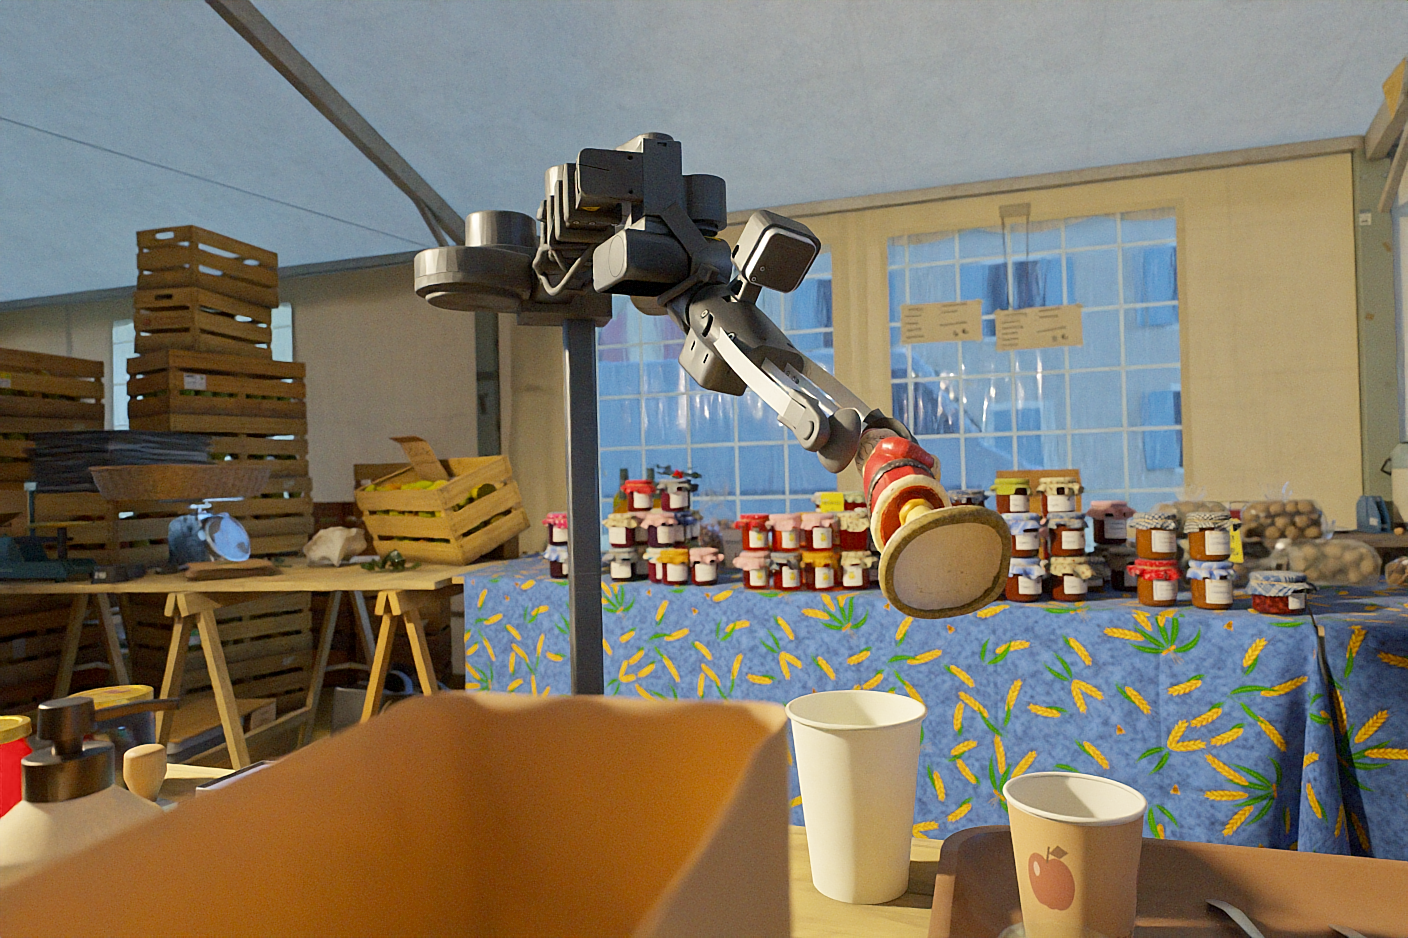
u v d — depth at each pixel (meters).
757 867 0.161
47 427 3.687
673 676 2.111
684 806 0.200
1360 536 3.080
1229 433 3.624
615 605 2.199
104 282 5.429
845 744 0.525
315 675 3.302
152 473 2.685
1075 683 1.626
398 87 3.585
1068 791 0.504
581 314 1.059
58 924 0.122
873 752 0.523
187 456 3.281
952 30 3.079
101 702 0.739
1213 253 3.643
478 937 0.213
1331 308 3.512
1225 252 3.632
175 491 2.721
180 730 2.933
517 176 4.094
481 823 0.213
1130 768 1.571
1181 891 0.530
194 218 4.618
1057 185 3.795
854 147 3.714
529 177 4.094
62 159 4.186
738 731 0.198
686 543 2.364
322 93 3.518
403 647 4.337
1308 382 3.540
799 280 0.642
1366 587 1.814
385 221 4.547
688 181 0.694
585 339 1.086
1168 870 0.544
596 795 0.205
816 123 3.584
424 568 2.789
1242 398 3.612
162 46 3.453
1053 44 3.112
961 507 0.411
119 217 4.648
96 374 3.905
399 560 2.665
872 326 4.070
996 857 0.567
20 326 5.780
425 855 0.211
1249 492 3.603
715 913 0.126
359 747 0.187
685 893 0.112
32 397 3.620
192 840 0.145
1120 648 1.583
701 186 0.693
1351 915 0.499
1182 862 0.545
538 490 4.581
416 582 2.413
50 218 4.708
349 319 4.985
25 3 3.293
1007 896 0.531
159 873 0.139
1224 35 3.038
